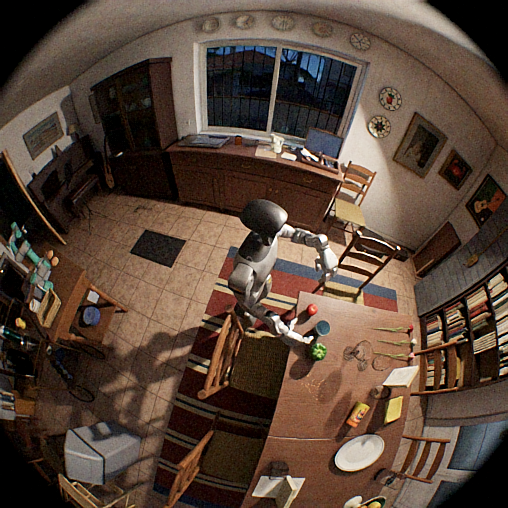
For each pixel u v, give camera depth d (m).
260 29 0.664
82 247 1.823
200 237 2.069
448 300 1.191
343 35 0.526
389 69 0.632
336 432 0.543
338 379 0.711
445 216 1.563
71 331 1.198
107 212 2.226
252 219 0.492
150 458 0.694
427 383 1.053
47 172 1.193
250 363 0.994
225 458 0.609
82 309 1.194
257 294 0.938
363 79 0.899
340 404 0.634
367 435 0.490
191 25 0.586
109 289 1.577
